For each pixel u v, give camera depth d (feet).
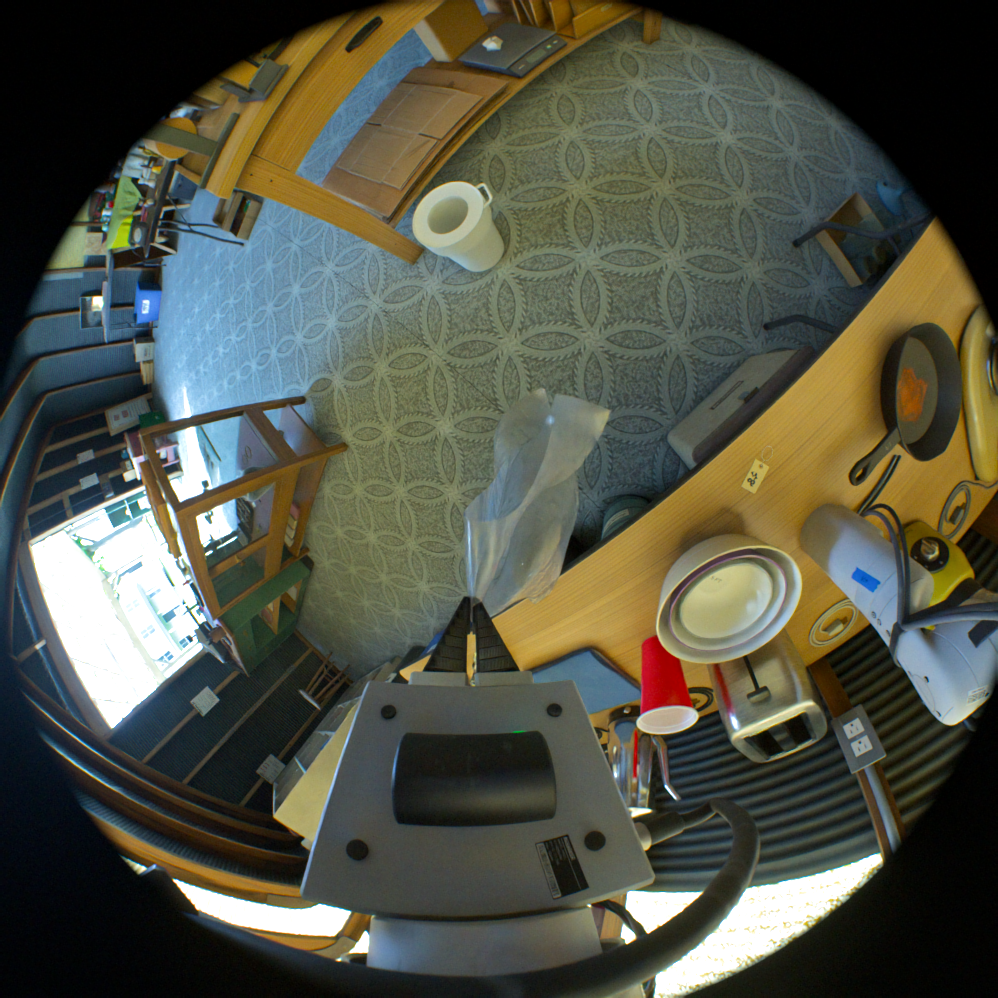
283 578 5.702
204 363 5.286
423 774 0.181
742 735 0.823
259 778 5.001
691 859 0.856
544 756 0.208
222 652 5.454
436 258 2.938
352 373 4.016
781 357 1.705
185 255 3.872
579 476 3.674
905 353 0.418
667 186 1.771
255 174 0.754
